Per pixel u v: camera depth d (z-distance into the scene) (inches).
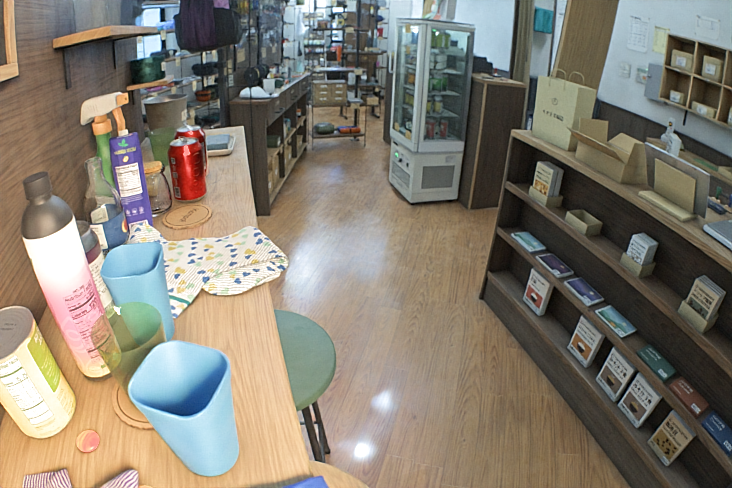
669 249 39.65
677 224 33.99
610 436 44.68
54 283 10.83
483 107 99.55
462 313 74.48
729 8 56.58
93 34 18.17
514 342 67.33
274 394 13.92
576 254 57.21
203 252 21.13
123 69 33.83
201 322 17.04
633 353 41.44
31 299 15.35
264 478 10.86
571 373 53.67
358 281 82.72
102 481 9.64
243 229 23.21
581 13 50.96
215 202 27.88
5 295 12.92
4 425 10.24
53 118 18.79
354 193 121.23
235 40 76.71
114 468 10.18
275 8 116.36
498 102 100.00
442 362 63.52
